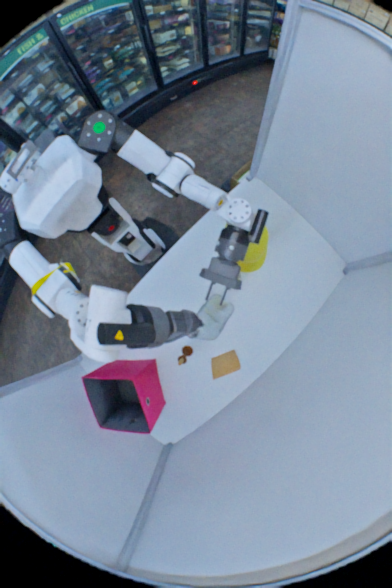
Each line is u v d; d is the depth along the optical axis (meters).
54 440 0.369
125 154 0.429
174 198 1.753
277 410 0.550
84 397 0.716
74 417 0.560
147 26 0.567
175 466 0.601
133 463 0.569
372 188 0.471
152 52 0.933
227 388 0.871
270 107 0.485
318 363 0.589
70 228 0.484
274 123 0.570
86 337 0.254
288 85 0.376
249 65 1.938
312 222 0.922
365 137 0.349
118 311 0.277
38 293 0.332
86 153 0.368
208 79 1.849
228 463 0.450
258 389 0.776
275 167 0.799
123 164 1.809
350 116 0.329
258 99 1.912
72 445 0.421
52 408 0.494
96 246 1.716
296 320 0.902
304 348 0.752
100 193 0.504
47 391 0.541
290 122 0.515
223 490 0.333
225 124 1.852
